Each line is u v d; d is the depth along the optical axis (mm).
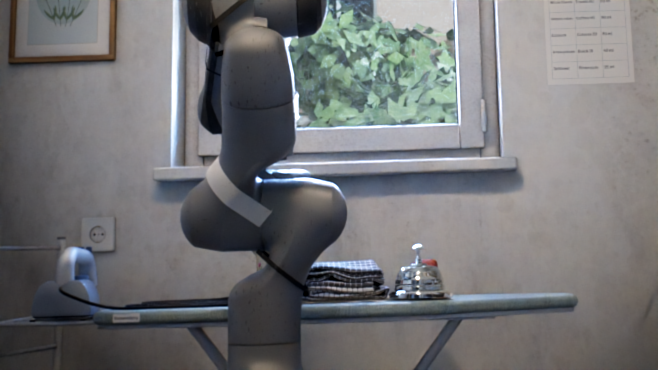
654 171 2575
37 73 2653
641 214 2557
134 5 2680
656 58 2626
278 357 1600
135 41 2663
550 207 2565
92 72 2651
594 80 2619
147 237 2572
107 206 2588
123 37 2665
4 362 2525
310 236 1642
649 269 2533
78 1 2674
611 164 2580
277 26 1642
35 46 2655
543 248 2547
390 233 2561
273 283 1619
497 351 2505
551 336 2509
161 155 2608
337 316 2027
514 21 2651
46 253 2570
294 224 1635
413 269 2104
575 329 2511
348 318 2036
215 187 1629
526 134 2598
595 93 2613
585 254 2542
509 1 2661
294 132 1641
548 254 2544
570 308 2161
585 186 2572
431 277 2098
